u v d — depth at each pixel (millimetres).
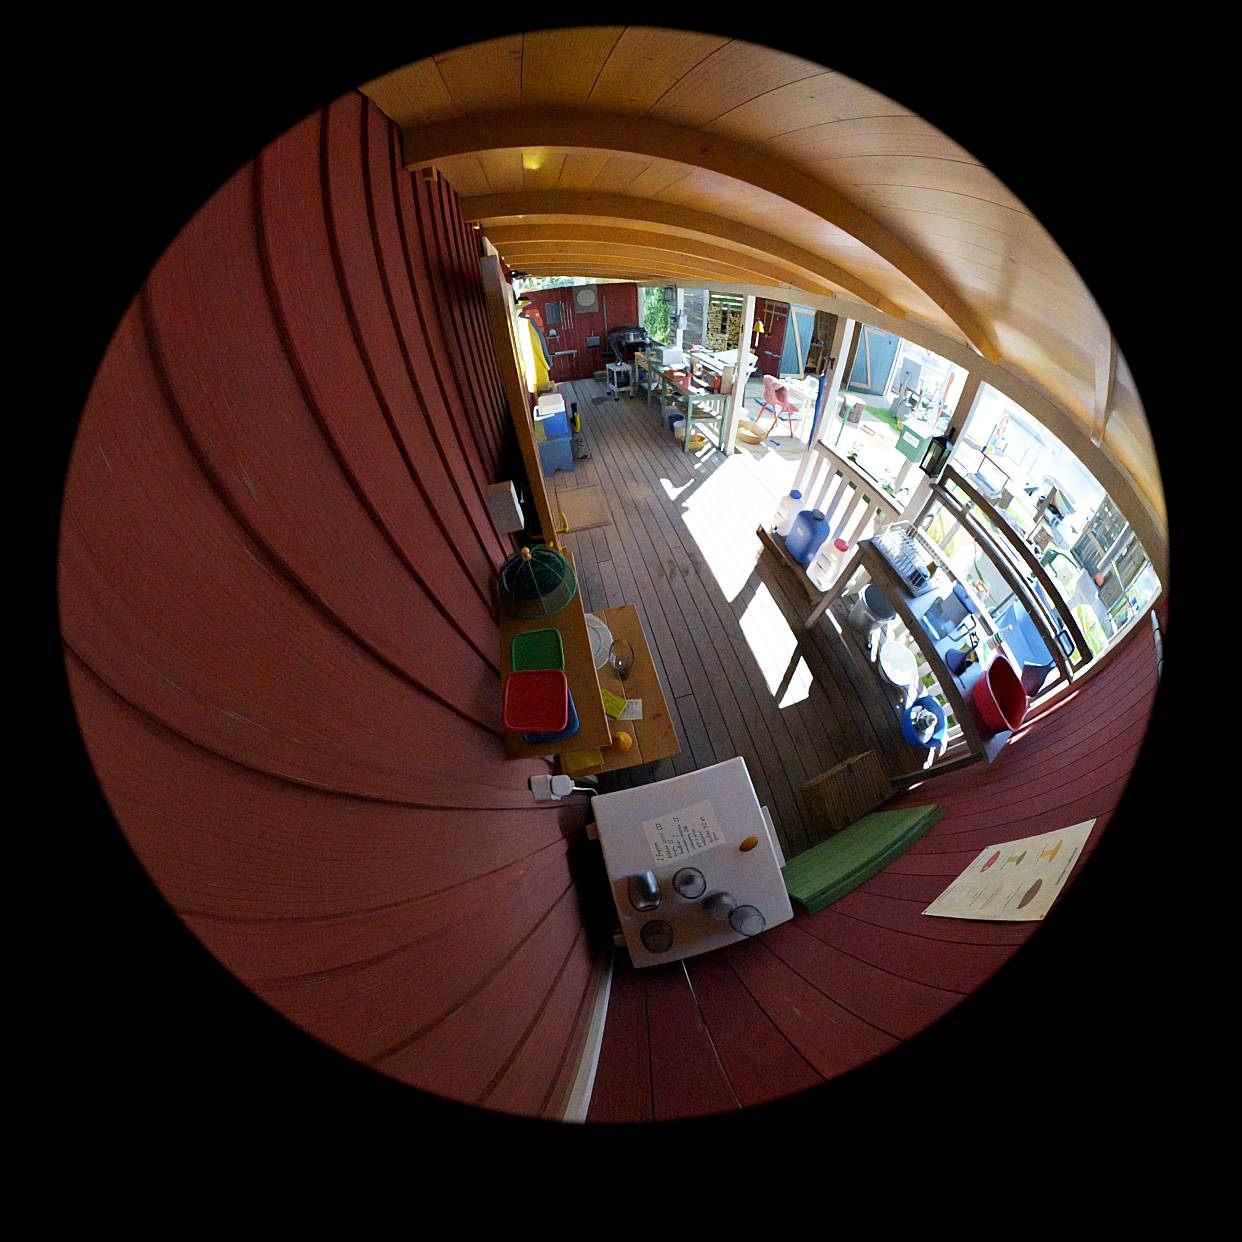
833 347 1551
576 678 648
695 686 1844
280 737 120
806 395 3296
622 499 3053
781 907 515
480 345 959
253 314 89
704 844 690
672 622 2149
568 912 523
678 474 3303
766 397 3654
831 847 876
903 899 319
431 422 499
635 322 5081
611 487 3194
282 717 135
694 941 486
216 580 101
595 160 399
